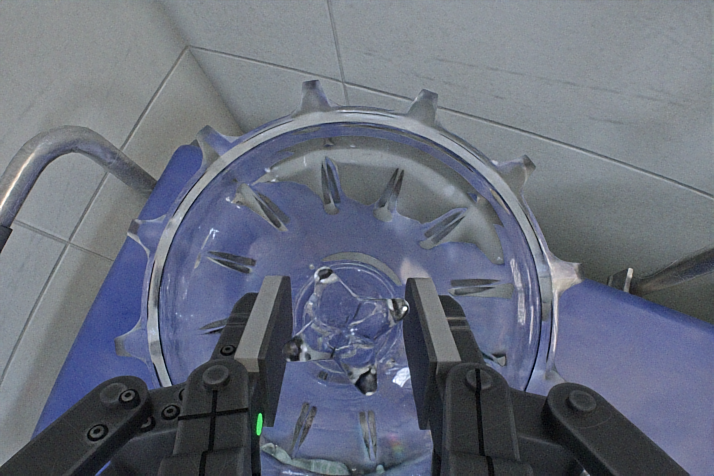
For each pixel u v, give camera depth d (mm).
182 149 400
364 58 458
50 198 451
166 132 604
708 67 277
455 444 62
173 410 73
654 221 511
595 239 630
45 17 363
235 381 74
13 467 54
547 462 69
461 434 64
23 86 371
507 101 429
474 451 60
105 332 349
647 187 454
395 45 419
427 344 86
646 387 280
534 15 316
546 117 425
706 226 465
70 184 472
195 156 394
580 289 309
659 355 285
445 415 68
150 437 68
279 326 99
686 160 383
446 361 81
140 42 494
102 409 67
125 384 72
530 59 362
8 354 453
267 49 513
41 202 440
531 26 328
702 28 250
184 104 619
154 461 71
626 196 490
